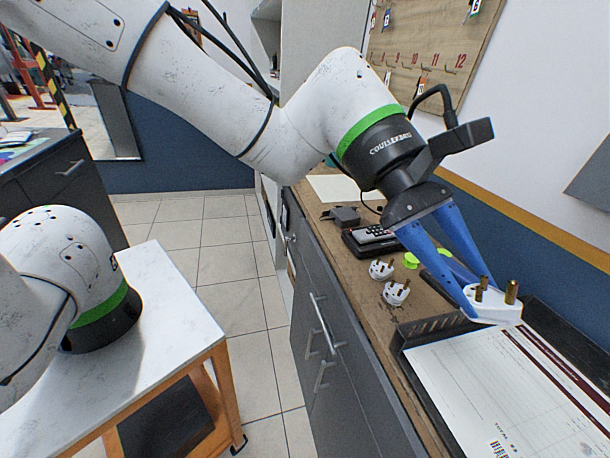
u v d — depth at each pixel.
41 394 0.395
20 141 0.944
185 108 0.313
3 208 0.760
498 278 0.571
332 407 0.687
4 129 1.093
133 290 0.534
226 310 1.471
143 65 0.269
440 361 0.425
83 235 0.387
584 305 0.432
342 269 0.599
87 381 0.415
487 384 0.400
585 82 0.407
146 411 0.782
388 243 0.649
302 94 0.341
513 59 0.503
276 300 1.562
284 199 1.186
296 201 1.007
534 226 0.493
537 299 0.486
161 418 0.771
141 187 2.344
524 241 0.513
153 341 0.479
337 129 0.317
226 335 1.343
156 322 0.512
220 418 0.864
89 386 0.409
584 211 0.422
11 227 0.348
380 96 0.298
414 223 0.282
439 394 0.381
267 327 1.403
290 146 0.365
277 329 1.398
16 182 0.814
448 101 0.236
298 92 0.350
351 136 0.304
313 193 0.922
